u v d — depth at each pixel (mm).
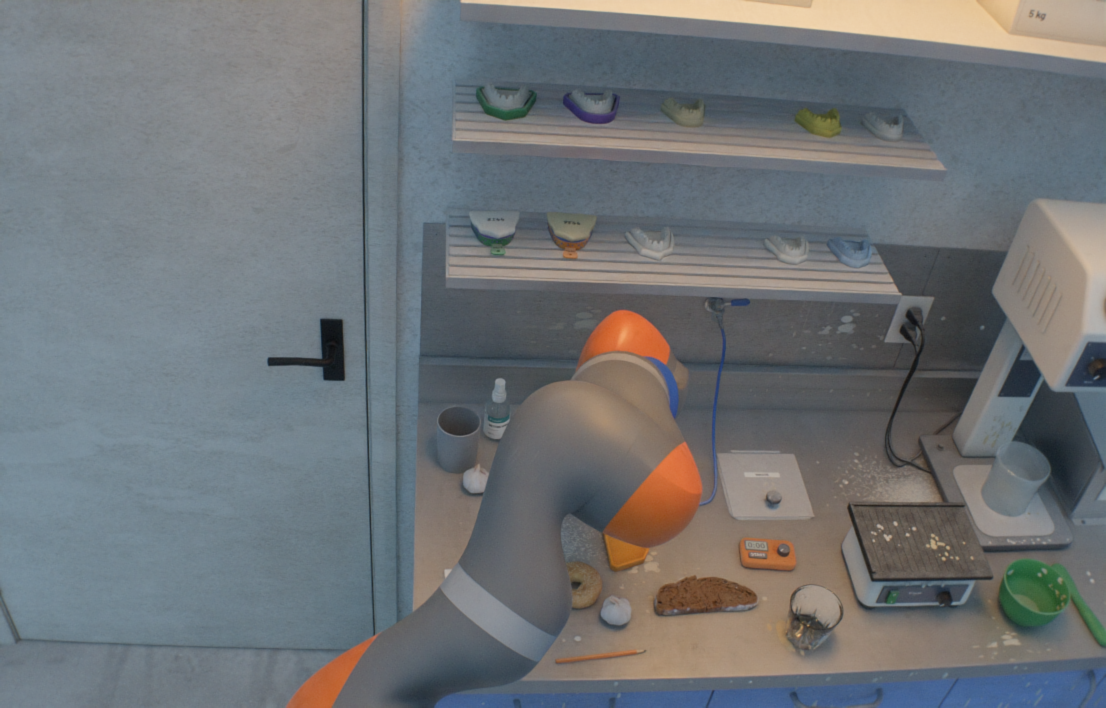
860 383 2124
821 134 1614
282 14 1557
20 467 2135
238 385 2034
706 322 2014
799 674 1673
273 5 1546
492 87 1559
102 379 1996
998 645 1748
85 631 2525
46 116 1626
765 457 2037
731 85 1695
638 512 1099
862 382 2122
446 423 1934
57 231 1769
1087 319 1579
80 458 2131
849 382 2119
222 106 1647
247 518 2287
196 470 2178
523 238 1750
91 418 2060
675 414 1399
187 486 2208
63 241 1784
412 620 1112
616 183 1802
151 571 2386
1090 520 1994
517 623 1075
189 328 1933
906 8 1480
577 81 1671
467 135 1500
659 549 1844
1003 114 1764
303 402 2076
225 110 1652
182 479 2193
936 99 1737
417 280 1902
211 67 1602
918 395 2161
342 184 1761
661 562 1822
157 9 1531
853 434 2121
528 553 1085
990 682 1803
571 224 1729
